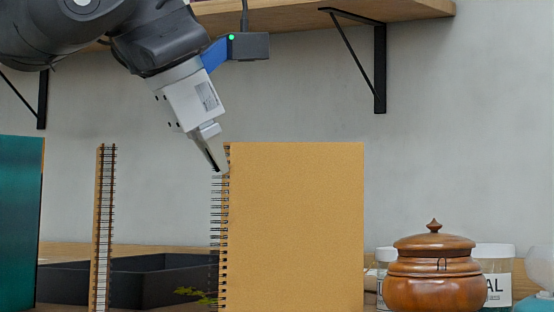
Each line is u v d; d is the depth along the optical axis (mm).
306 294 1070
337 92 1564
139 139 1761
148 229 1720
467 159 1433
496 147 1413
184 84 1041
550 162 1369
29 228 1285
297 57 1613
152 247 1689
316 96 1583
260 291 1061
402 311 1009
